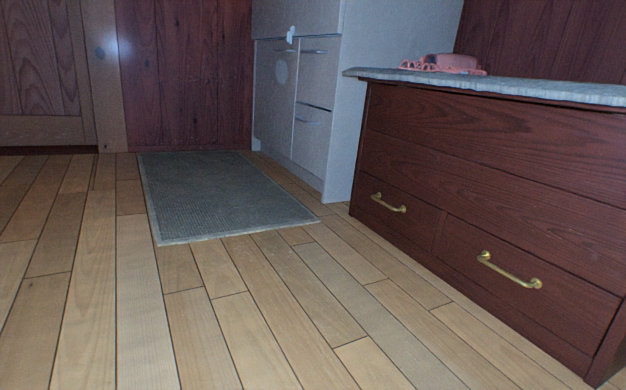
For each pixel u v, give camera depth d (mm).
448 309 657
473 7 1091
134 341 511
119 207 939
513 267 600
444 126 705
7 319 527
